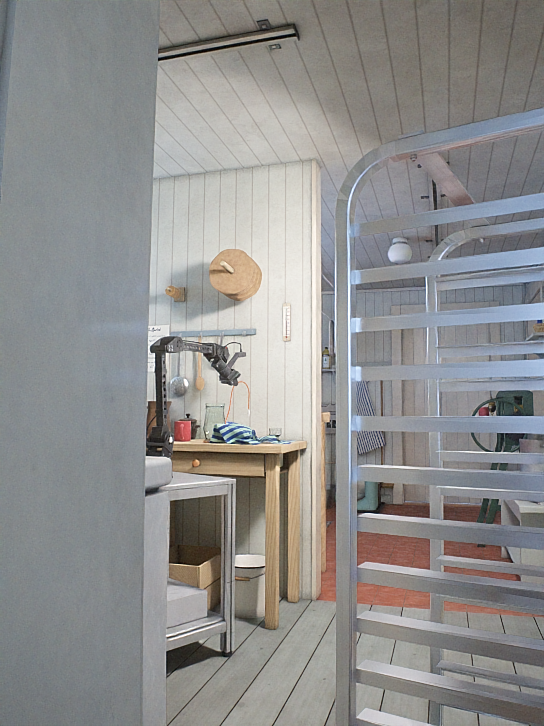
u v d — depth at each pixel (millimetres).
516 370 794
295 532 2934
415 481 854
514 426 789
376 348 6369
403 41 2123
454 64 2260
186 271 3322
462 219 849
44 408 412
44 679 401
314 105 2595
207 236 3305
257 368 3153
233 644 2251
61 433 430
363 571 884
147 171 565
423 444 6292
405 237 4549
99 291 482
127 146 529
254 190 3250
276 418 3099
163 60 2226
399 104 2575
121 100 519
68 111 443
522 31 2041
